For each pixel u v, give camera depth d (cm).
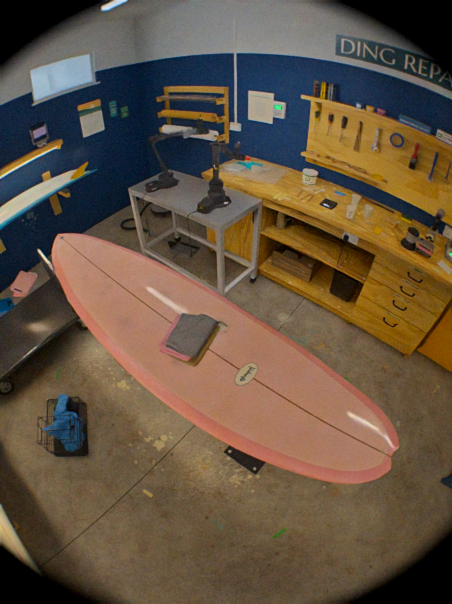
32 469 151.0
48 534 119.3
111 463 162.4
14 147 204.6
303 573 109.6
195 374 106.4
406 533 114.5
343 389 98.1
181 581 109.0
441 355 190.1
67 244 161.9
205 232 325.5
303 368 105.8
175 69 232.4
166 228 333.7
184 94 251.5
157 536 130.4
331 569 108.5
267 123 223.8
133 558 118.0
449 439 155.0
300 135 212.6
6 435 165.4
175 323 121.8
